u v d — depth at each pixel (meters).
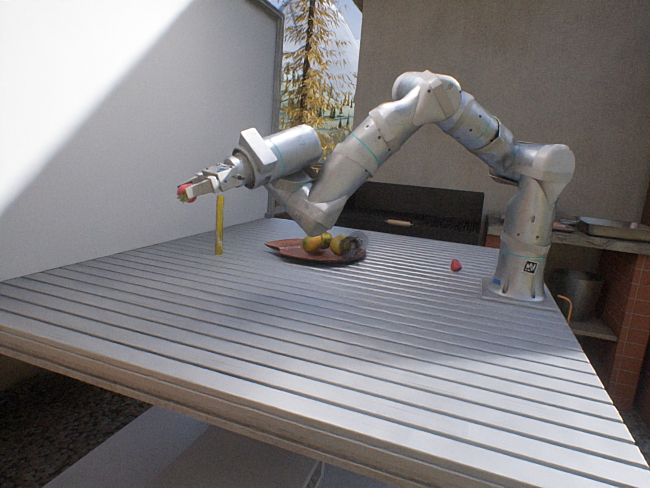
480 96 2.670
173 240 1.561
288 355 0.755
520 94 2.590
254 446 1.196
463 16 2.634
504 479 0.496
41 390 1.934
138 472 1.206
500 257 1.186
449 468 0.519
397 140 0.946
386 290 1.165
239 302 0.988
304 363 0.725
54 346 0.740
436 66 2.733
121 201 1.312
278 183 0.947
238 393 0.621
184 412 0.664
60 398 1.886
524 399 0.673
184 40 1.478
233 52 1.764
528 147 1.122
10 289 0.957
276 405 0.600
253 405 0.607
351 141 0.950
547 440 0.571
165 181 1.485
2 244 0.994
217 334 0.811
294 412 0.587
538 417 0.621
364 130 0.943
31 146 1.027
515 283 1.145
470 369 0.750
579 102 2.489
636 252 1.971
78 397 1.904
